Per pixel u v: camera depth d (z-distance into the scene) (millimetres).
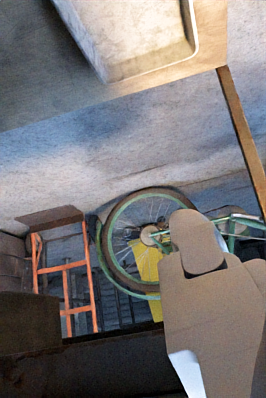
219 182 2078
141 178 1822
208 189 2166
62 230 2487
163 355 170
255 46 1020
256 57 1067
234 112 700
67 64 662
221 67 743
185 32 630
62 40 606
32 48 612
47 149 1382
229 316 66
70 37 603
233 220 1753
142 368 171
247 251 3819
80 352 181
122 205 1946
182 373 66
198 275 83
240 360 57
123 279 1801
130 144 1455
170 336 68
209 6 590
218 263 83
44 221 2213
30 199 1842
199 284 79
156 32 619
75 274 4308
